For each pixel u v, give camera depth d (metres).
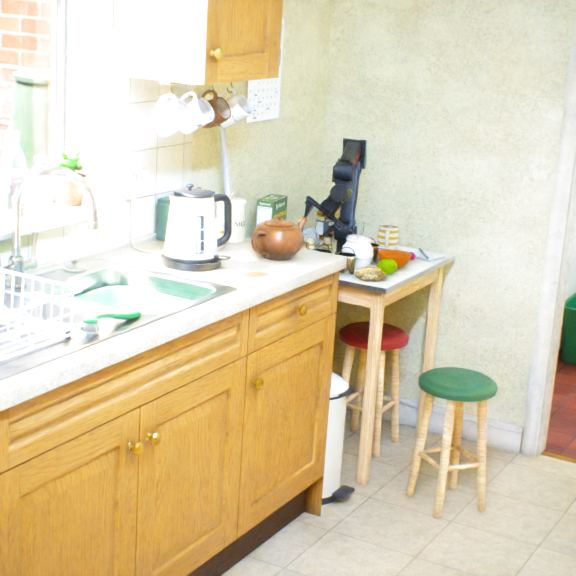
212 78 3.301
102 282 3.320
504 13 4.218
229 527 3.336
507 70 4.256
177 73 3.301
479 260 4.462
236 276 3.328
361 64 4.532
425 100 4.434
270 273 3.386
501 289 4.443
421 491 4.144
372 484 4.175
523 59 4.219
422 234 4.555
